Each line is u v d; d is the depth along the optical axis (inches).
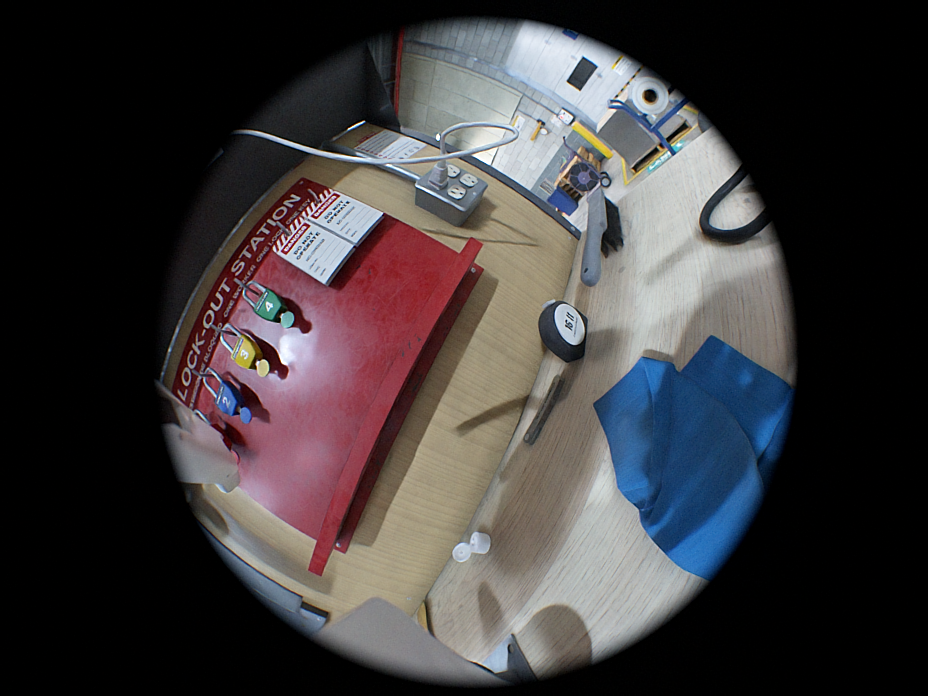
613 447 5.43
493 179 14.63
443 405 10.99
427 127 151.97
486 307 12.58
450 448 10.76
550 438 8.96
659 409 4.54
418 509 9.64
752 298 2.49
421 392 10.73
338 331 9.57
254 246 7.95
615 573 2.95
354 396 9.45
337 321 9.61
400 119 145.79
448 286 8.75
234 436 6.46
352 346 9.74
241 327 7.44
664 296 6.04
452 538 9.87
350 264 10.15
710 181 3.95
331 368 9.23
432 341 11.12
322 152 5.77
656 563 2.30
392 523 9.02
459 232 12.76
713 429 2.54
